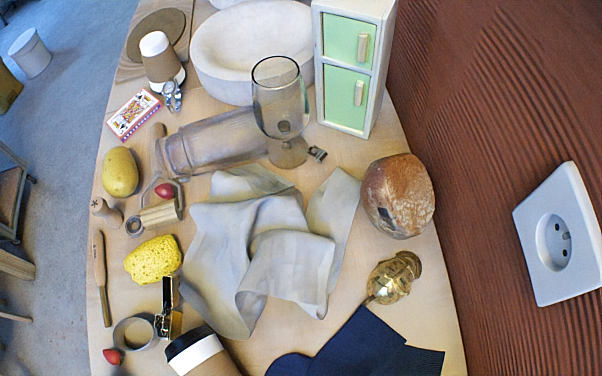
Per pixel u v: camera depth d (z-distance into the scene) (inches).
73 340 47.69
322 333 14.61
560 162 6.74
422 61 14.23
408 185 14.51
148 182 18.46
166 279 14.74
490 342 11.27
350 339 14.29
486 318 11.66
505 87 8.56
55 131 68.33
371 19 11.39
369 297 14.94
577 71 5.28
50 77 78.50
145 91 20.71
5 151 51.09
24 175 57.62
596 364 5.04
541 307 7.95
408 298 14.96
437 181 15.47
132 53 22.79
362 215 16.83
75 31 87.91
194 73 21.83
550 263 7.27
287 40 21.15
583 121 5.54
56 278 52.74
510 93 8.39
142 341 14.75
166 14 24.68
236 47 21.39
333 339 14.28
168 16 24.49
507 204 9.71
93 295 15.82
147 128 20.13
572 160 6.16
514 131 8.64
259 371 14.02
